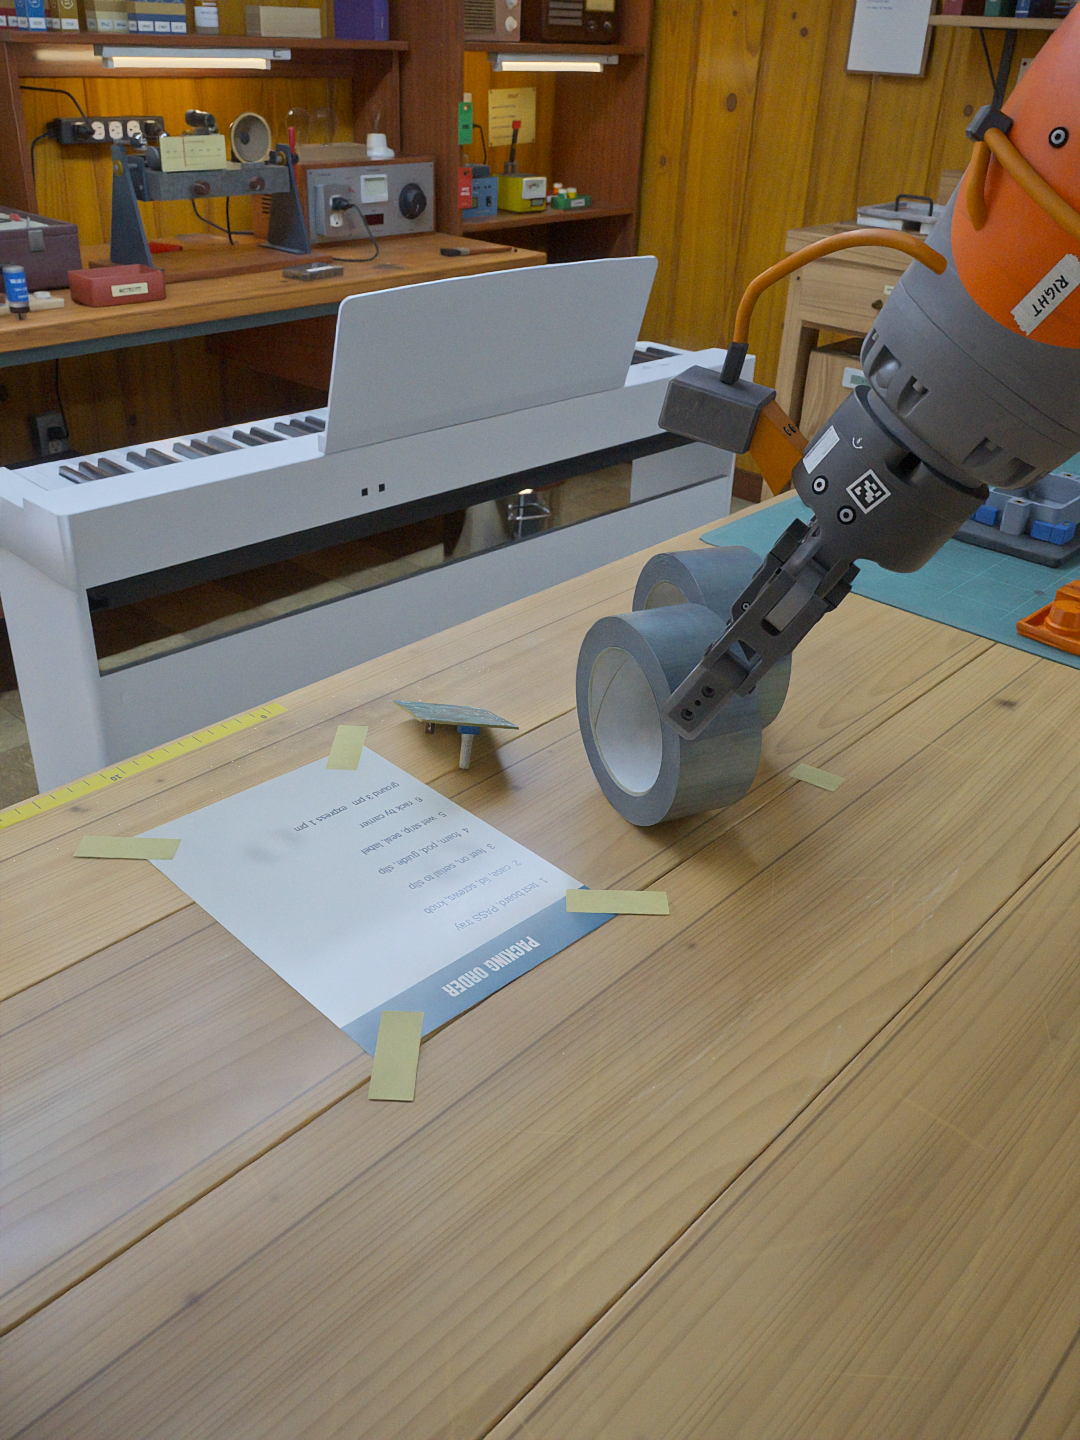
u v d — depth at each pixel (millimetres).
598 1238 438
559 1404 385
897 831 669
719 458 2347
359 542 3408
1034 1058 524
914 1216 451
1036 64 445
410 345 1627
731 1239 440
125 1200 444
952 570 995
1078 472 1236
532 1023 530
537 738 741
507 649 844
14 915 579
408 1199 449
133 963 553
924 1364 401
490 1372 393
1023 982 566
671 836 657
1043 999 557
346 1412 380
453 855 633
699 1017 538
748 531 1054
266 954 561
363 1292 416
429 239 3125
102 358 3004
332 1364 393
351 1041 517
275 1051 510
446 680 801
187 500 1524
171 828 644
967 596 950
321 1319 407
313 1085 495
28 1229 432
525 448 1906
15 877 604
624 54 3546
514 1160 466
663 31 3499
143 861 619
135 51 2600
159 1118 477
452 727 748
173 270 2531
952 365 474
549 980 555
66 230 2360
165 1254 425
